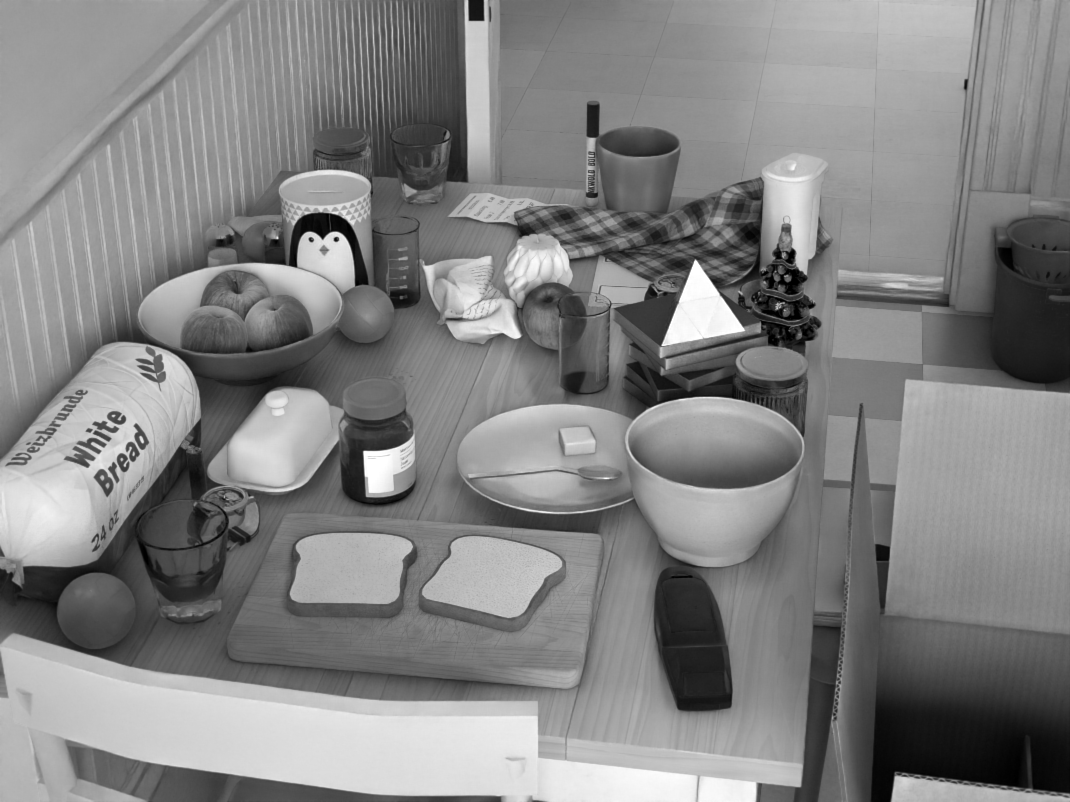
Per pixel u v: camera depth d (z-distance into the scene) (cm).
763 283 199.1
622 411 193.5
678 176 442.4
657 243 228.4
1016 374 354.6
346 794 186.6
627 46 525.2
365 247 207.4
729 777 147.0
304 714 127.3
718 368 190.5
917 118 475.4
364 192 206.4
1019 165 363.5
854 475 149.2
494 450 184.9
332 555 165.0
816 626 210.9
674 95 490.5
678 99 487.9
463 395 196.5
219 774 249.5
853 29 537.9
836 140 462.3
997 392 169.6
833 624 210.4
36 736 136.7
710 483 175.9
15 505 157.8
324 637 156.6
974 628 168.3
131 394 172.3
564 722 149.6
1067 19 349.7
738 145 459.6
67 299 189.8
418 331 209.4
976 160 364.4
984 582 168.3
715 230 229.0
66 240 188.4
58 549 158.6
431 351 205.2
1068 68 354.1
